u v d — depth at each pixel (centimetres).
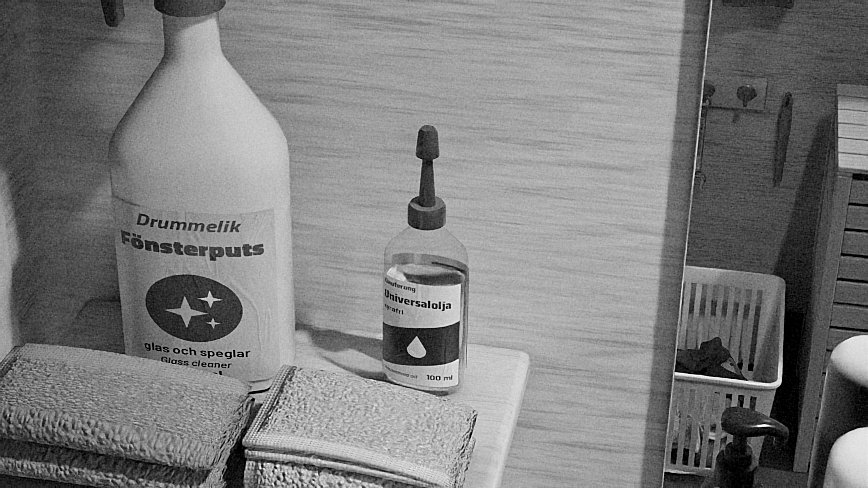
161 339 86.5
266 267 84.4
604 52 83.4
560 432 94.9
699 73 83.0
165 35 80.3
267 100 88.2
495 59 84.6
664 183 86.2
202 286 84.5
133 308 86.2
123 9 81.2
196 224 82.8
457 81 85.6
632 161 86.0
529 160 87.0
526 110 85.7
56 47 89.0
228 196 82.0
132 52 88.3
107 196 92.9
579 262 89.4
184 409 80.3
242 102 81.5
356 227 90.9
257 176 81.8
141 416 79.5
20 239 92.6
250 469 79.7
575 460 95.7
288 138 89.0
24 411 79.3
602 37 83.0
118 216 84.0
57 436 78.9
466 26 84.1
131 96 89.6
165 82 80.8
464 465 82.6
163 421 79.4
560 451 95.6
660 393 92.4
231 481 82.0
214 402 81.2
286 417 81.0
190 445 78.7
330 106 87.6
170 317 85.7
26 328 94.8
